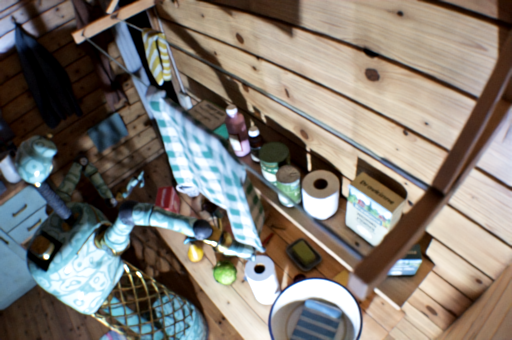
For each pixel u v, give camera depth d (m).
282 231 1.483
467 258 0.727
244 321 1.234
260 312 1.250
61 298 1.039
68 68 2.130
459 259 0.754
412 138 0.677
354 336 1.048
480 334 0.418
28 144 0.856
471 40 0.447
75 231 1.026
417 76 0.576
